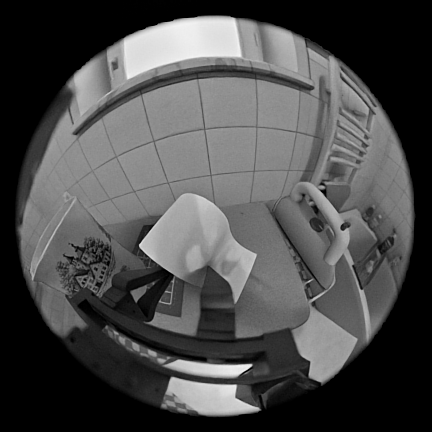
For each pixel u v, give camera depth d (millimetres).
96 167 258
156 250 98
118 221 474
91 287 81
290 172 372
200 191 411
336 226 138
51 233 68
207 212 127
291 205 264
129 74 142
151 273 87
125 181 332
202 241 116
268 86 159
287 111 208
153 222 346
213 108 215
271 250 246
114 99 120
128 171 308
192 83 157
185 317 165
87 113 104
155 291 91
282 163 344
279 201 300
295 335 150
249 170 364
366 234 469
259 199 465
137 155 277
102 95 145
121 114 171
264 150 311
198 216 122
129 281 61
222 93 184
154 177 345
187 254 105
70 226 66
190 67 110
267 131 264
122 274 67
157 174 339
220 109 218
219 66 114
